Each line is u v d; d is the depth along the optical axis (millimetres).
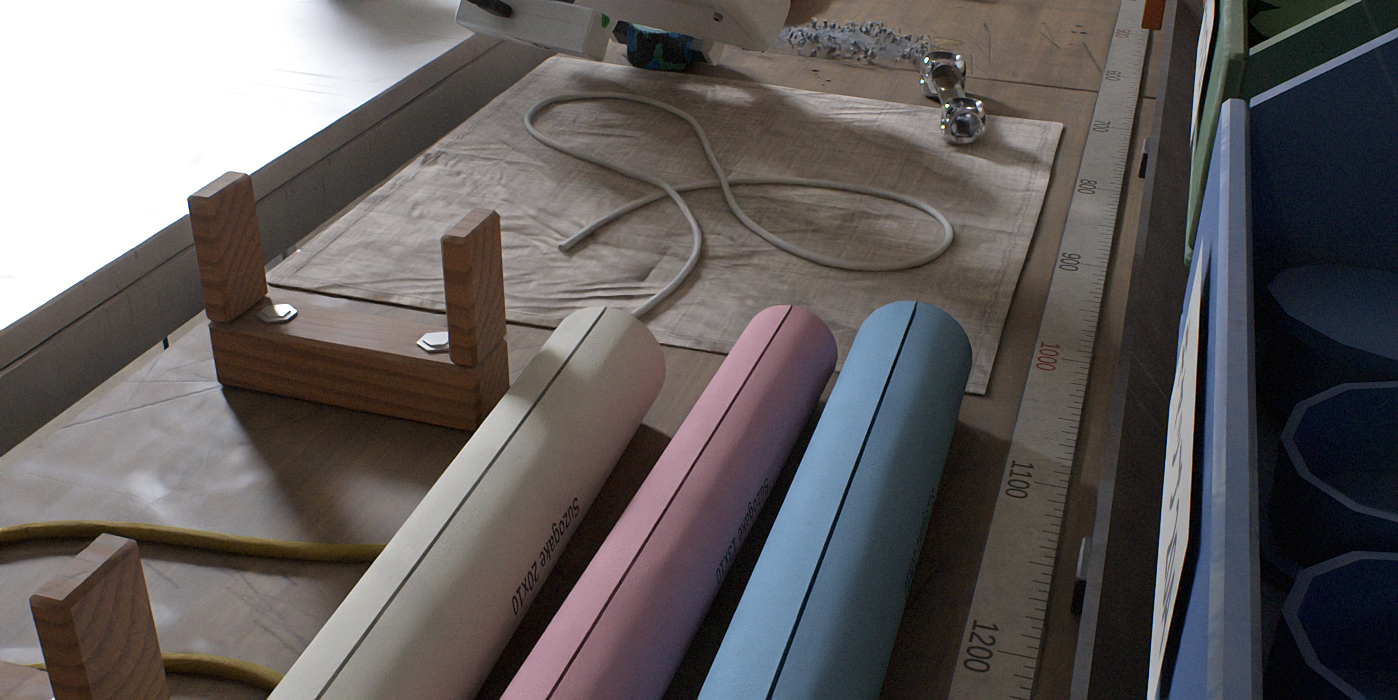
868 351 553
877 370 536
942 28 1068
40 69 886
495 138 854
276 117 824
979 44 1037
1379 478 190
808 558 436
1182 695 128
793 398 548
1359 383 186
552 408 508
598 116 888
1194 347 172
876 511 462
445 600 421
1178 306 649
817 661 399
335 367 583
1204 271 197
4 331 605
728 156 838
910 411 515
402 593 418
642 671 416
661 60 963
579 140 854
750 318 668
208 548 509
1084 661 415
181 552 510
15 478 546
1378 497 187
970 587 502
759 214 769
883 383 526
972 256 730
